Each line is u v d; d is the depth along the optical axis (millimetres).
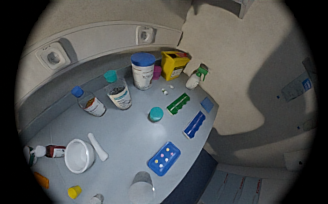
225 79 371
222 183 504
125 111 277
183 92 441
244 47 201
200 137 305
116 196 93
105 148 176
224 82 386
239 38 194
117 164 162
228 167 656
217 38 274
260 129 272
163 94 387
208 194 481
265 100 213
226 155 662
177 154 230
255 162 331
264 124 242
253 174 287
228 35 224
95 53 153
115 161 165
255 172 284
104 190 91
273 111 180
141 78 286
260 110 252
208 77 456
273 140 185
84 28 75
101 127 208
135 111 291
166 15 236
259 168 277
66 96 146
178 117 335
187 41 408
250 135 350
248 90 283
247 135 372
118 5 101
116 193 100
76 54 103
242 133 407
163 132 277
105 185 103
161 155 218
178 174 194
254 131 315
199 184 697
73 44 79
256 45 150
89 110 162
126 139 221
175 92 421
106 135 201
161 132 275
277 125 162
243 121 375
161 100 361
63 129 124
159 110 265
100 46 151
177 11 239
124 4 109
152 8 174
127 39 204
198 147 274
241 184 308
